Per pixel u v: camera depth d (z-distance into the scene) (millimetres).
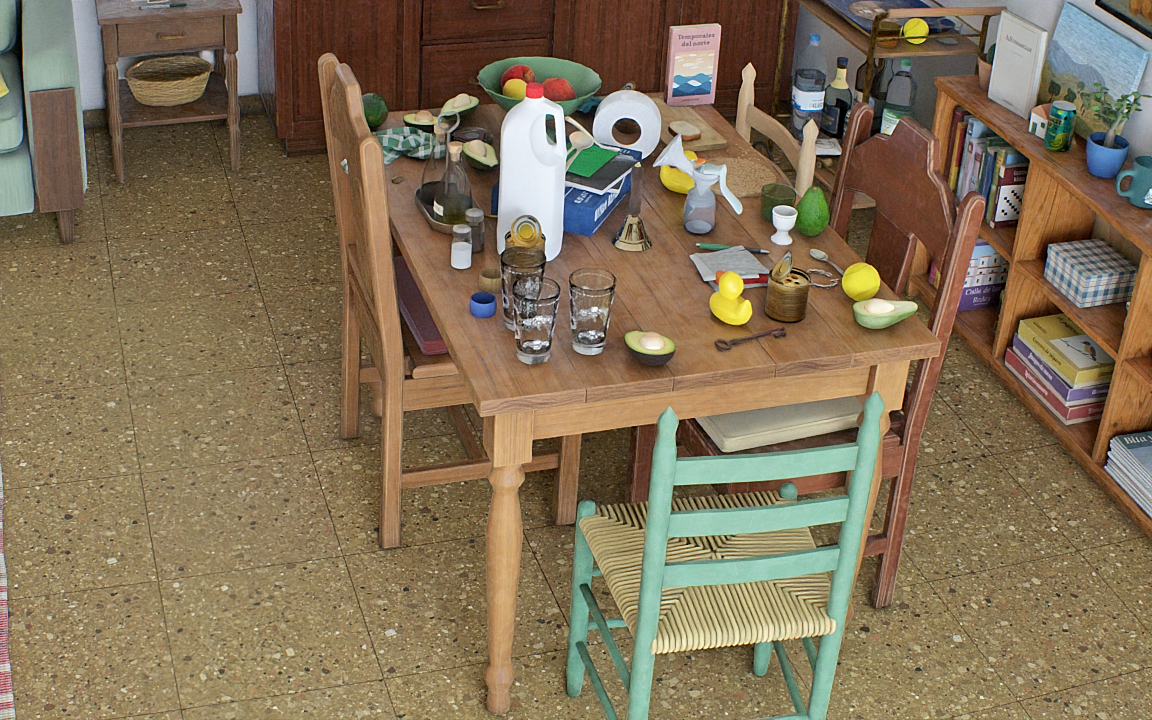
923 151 3061
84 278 4427
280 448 3781
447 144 3120
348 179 3490
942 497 3759
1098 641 3325
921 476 3829
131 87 4989
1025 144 3930
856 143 3305
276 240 4681
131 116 4926
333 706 3049
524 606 3344
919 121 4921
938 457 3903
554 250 3051
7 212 4471
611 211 3243
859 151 3278
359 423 3820
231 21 4812
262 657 3154
